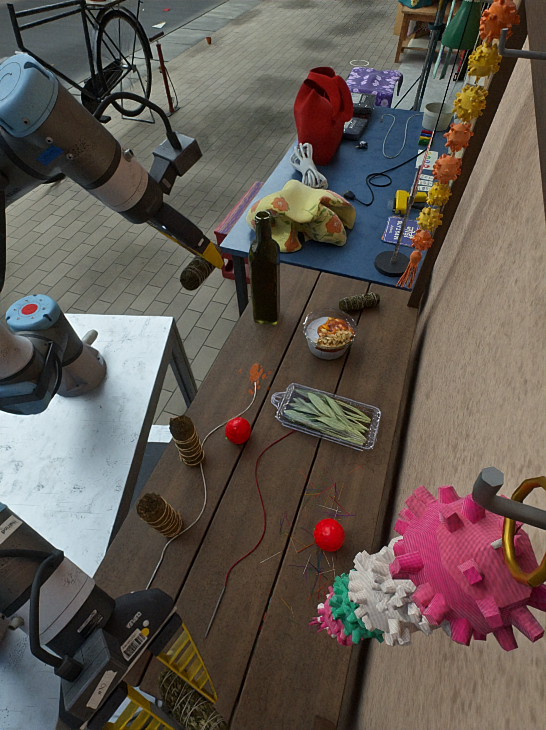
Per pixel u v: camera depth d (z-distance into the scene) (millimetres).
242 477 673
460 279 675
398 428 908
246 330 878
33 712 528
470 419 405
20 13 2281
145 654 526
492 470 69
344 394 773
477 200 730
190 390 1185
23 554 333
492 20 428
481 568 92
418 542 104
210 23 5371
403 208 1216
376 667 496
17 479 723
